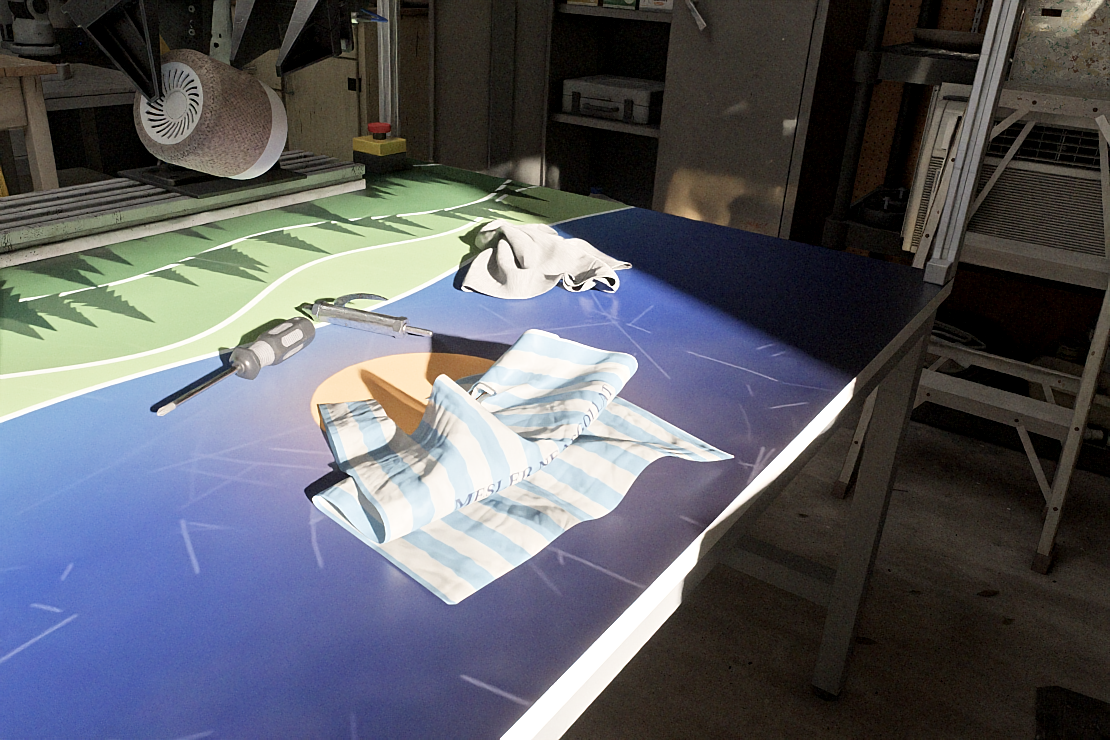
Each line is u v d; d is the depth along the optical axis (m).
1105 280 1.750
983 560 1.893
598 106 2.920
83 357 0.844
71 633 0.512
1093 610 1.760
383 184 1.527
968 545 1.940
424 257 1.175
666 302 1.069
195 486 0.656
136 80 0.769
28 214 1.116
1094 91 1.770
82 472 0.665
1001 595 1.787
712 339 0.970
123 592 0.546
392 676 0.495
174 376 0.818
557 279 1.085
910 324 1.061
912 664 1.593
